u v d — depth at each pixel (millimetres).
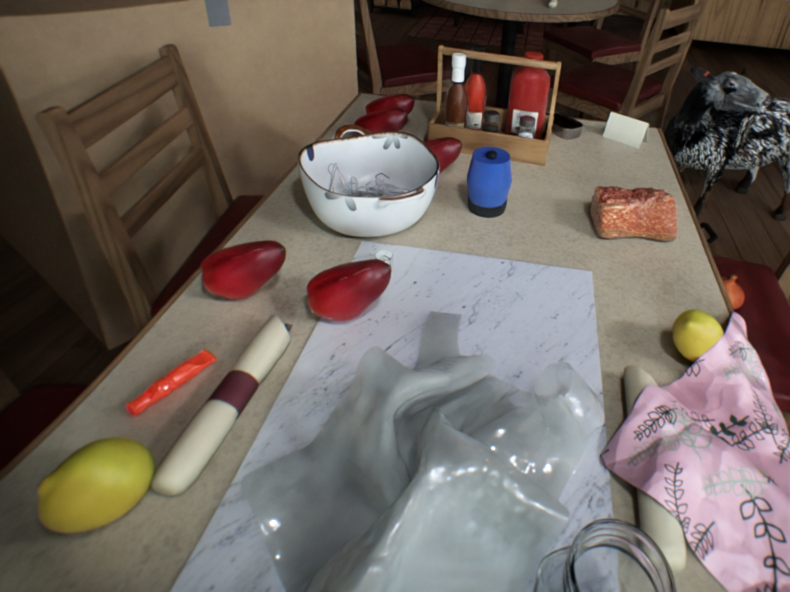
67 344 1567
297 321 699
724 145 2244
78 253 1397
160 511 495
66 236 1381
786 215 2511
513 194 1011
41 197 1393
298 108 1763
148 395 583
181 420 569
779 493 516
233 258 692
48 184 1301
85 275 1430
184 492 509
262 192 1769
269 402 595
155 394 576
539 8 2381
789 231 2395
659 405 581
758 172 2867
